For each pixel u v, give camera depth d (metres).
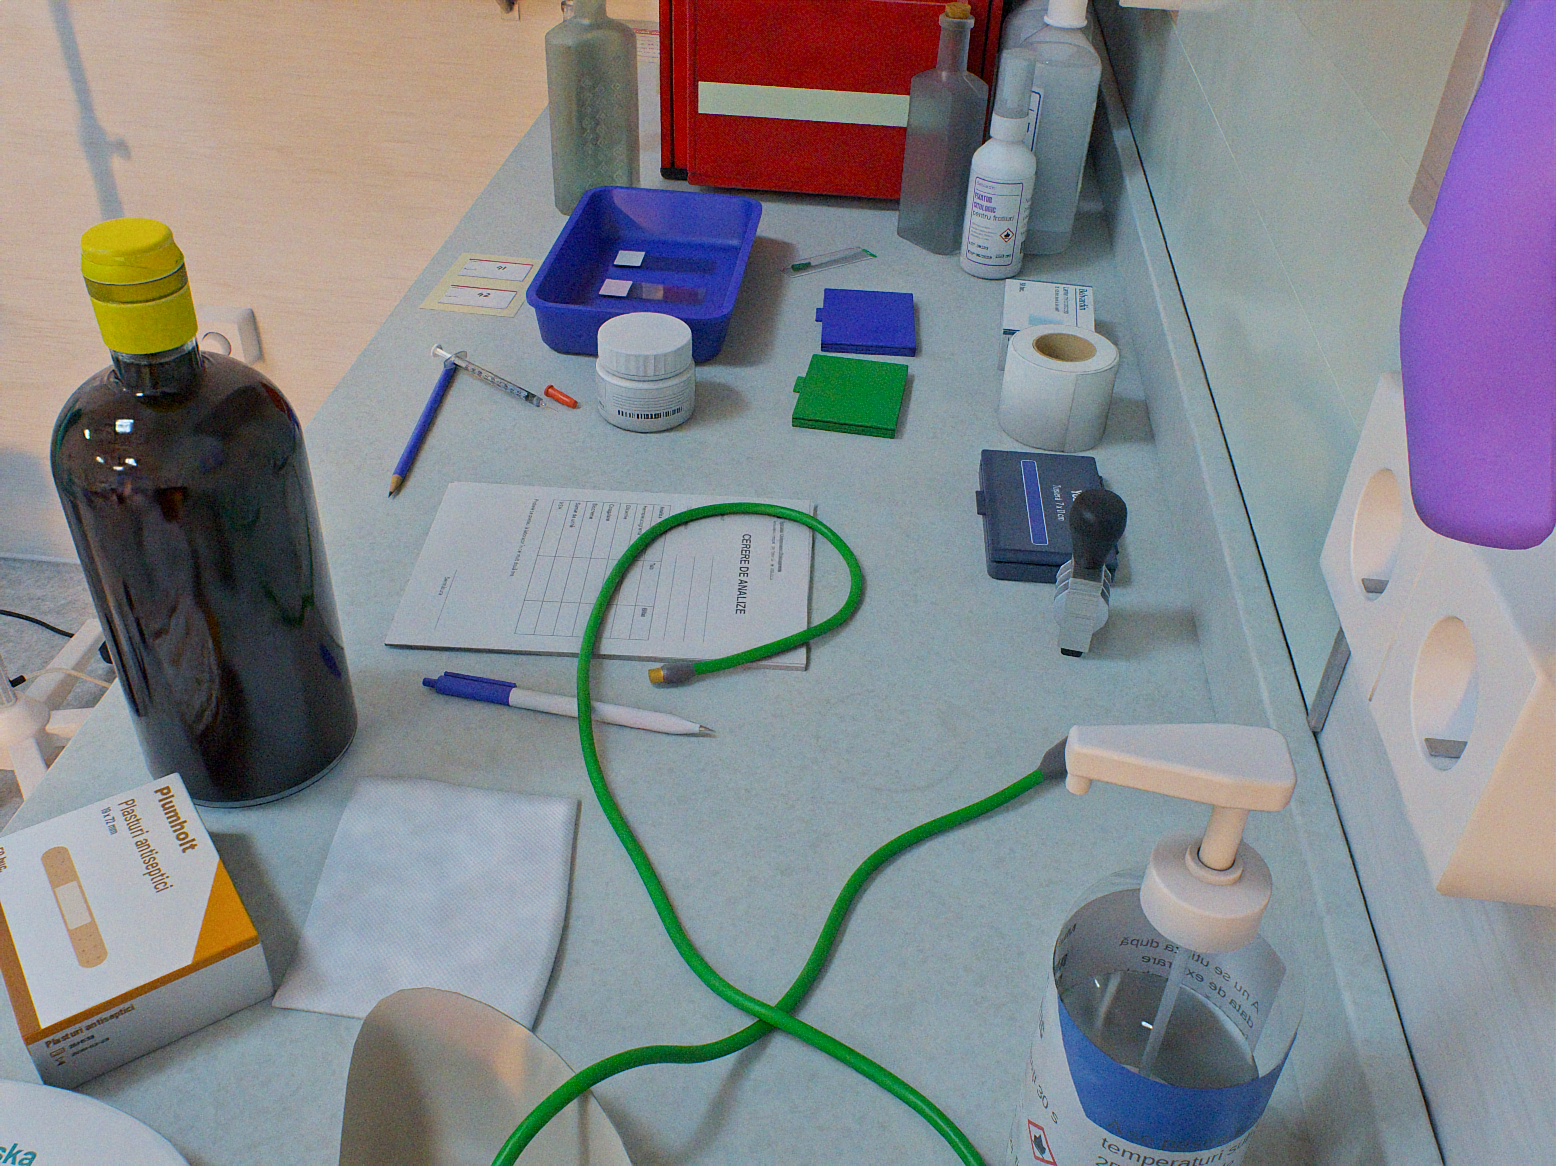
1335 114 0.628
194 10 1.663
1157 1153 0.396
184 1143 0.477
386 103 1.707
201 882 0.523
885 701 0.676
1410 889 0.475
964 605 0.741
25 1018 0.473
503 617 0.710
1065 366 0.845
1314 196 0.649
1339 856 0.525
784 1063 0.512
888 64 1.101
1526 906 0.395
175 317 0.499
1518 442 0.230
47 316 1.935
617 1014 0.526
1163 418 0.863
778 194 1.200
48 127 1.769
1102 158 1.230
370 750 0.634
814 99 1.121
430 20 1.642
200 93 1.723
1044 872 0.592
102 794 0.606
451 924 0.553
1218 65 0.877
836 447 0.866
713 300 1.021
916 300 1.041
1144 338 0.951
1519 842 0.335
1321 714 0.573
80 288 1.904
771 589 0.739
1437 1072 0.442
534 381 0.917
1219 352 0.805
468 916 0.557
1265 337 0.710
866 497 0.821
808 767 0.637
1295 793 0.552
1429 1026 0.451
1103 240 1.148
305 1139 0.480
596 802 0.614
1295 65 0.701
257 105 1.725
